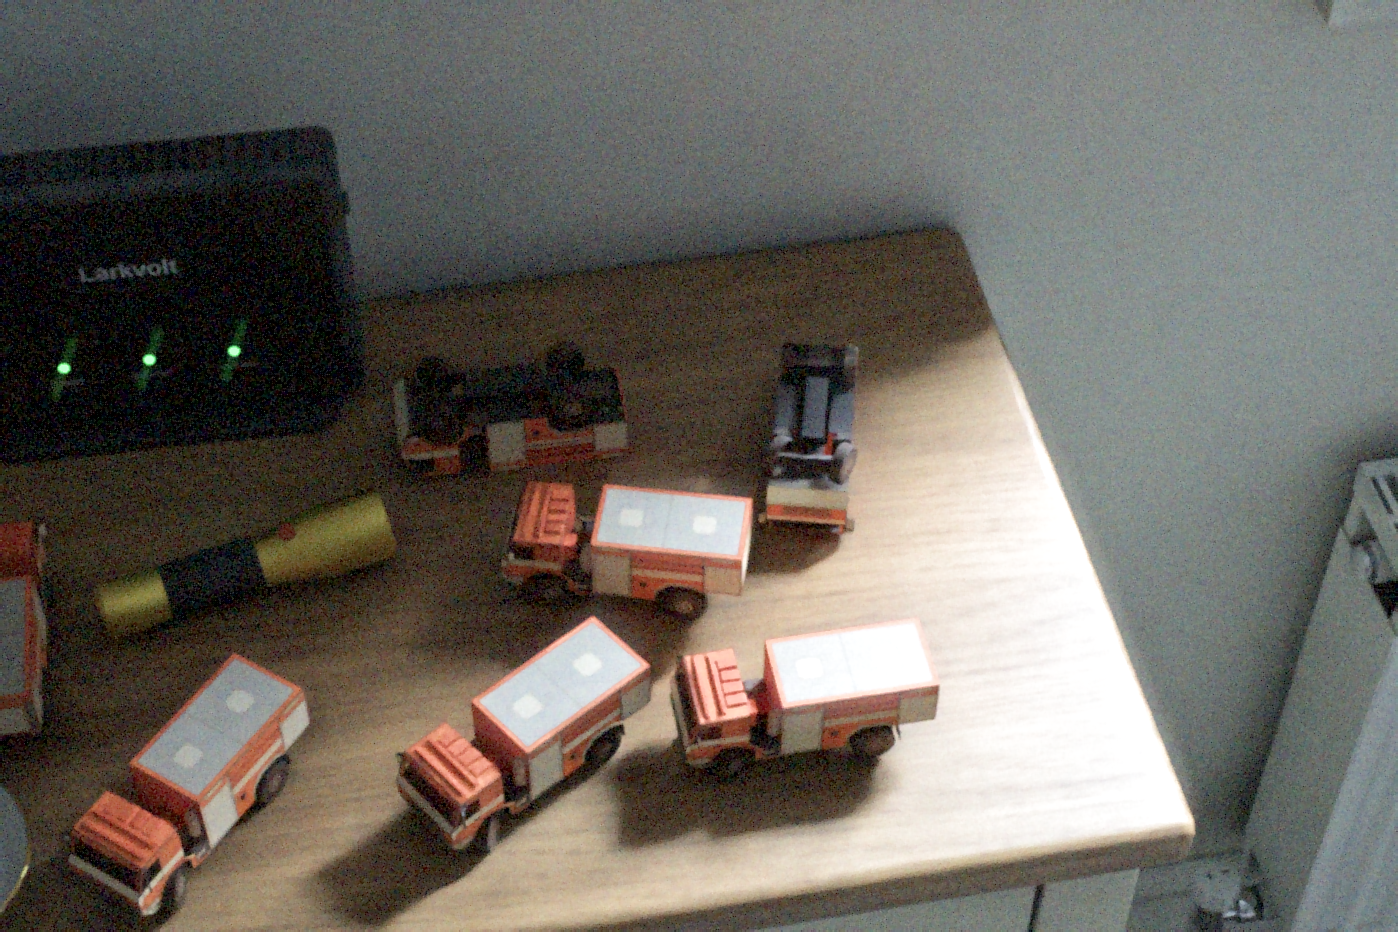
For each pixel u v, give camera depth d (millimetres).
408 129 1155
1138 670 1608
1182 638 1590
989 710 1043
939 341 1202
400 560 1101
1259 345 1388
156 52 1094
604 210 1216
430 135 1160
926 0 1156
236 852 991
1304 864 1629
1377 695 1471
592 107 1166
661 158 1198
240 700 986
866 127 1209
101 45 1086
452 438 1123
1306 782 1605
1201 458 1455
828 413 1132
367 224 1194
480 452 1148
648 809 1007
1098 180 1266
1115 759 1026
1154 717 1654
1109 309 1342
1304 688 1586
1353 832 1598
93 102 1108
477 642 1068
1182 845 1007
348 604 1083
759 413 1167
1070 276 1316
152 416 1152
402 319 1211
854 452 1093
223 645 1066
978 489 1133
